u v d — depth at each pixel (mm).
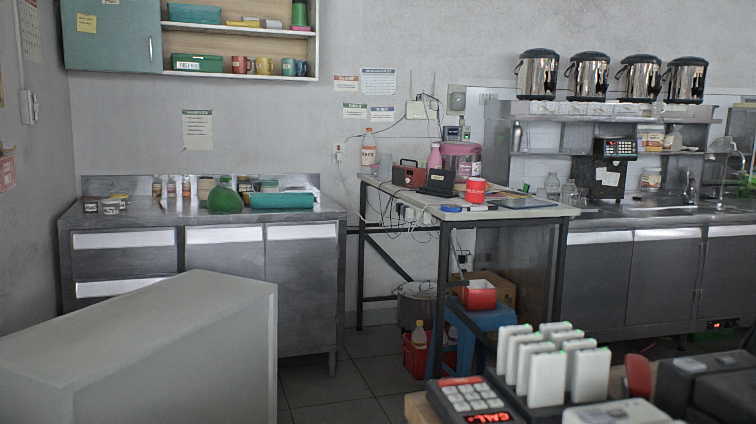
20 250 1906
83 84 2786
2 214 1736
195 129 2976
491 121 3376
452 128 3392
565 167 3729
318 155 3205
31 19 2135
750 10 3952
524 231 3076
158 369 1448
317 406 2561
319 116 3167
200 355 1585
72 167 2783
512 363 866
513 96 3518
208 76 2774
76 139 2819
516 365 868
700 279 3174
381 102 3263
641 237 3002
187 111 2949
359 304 3370
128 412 1376
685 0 3777
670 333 3179
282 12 3002
